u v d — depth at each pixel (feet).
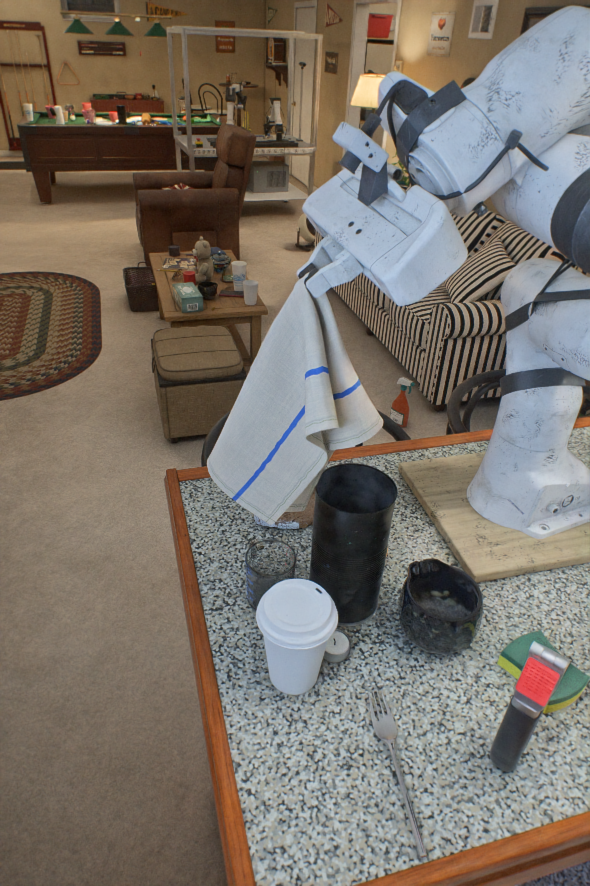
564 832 1.998
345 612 2.624
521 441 2.957
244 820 2.003
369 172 1.673
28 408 10.586
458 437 3.960
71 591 7.217
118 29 21.282
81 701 6.052
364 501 2.672
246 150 16.191
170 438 9.822
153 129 21.660
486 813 2.049
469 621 2.416
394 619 2.718
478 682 2.467
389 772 2.151
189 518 3.226
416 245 1.507
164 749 5.681
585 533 3.160
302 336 1.877
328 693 2.400
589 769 2.187
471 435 3.986
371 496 2.637
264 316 14.397
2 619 6.843
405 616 2.527
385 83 1.660
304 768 2.152
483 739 2.266
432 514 3.256
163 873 4.849
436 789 2.109
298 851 1.933
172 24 28.853
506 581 2.935
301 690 2.375
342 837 1.972
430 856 1.935
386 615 2.735
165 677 6.310
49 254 17.628
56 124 21.154
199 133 22.125
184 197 15.821
